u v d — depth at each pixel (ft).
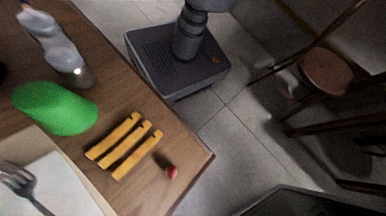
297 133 4.262
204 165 1.200
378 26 5.469
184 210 3.176
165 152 1.157
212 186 3.477
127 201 0.999
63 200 0.926
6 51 1.146
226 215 3.356
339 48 4.589
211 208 3.321
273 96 4.990
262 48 5.720
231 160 3.815
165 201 1.050
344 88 3.558
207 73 3.465
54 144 1.013
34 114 0.786
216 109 4.240
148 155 1.119
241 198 3.561
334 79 3.615
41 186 0.928
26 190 0.893
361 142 4.983
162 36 3.498
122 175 1.010
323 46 4.598
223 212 3.359
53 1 1.373
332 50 4.517
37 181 0.920
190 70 3.366
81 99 0.982
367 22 5.426
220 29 5.493
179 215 3.126
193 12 2.417
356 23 5.270
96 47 1.323
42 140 1.007
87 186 0.977
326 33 2.867
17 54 1.155
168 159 1.145
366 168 4.832
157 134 1.147
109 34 4.194
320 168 4.431
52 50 0.939
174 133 1.227
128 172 1.052
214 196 3.417
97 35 1.366
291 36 4.962
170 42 3.499
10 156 0.954
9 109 1.030
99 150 1.034
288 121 4.764
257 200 3.504
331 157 4.668
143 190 1.039
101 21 4.273
